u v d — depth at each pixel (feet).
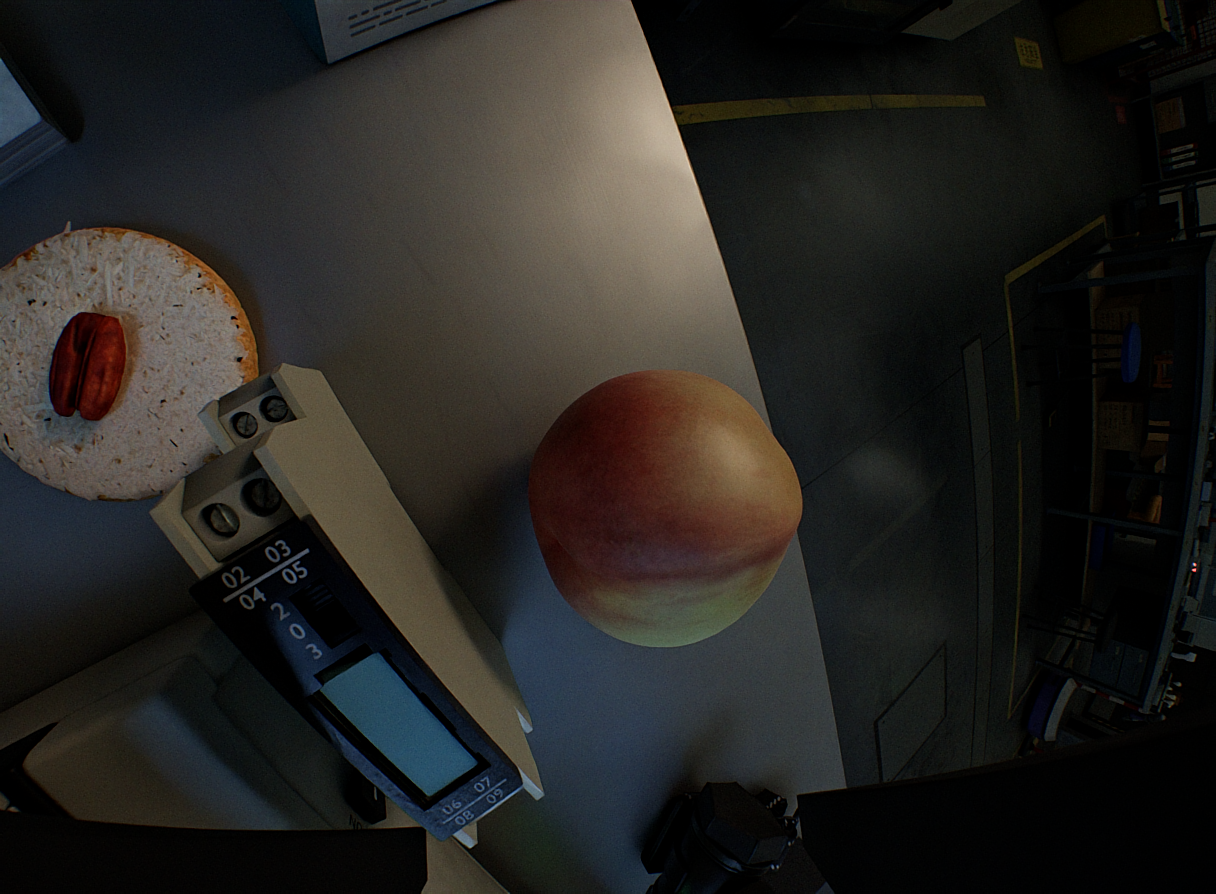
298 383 0.284
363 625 0.183
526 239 0.472
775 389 4.061
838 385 4.457
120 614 0.343
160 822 0.216
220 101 0.327
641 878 0.684
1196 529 6.216
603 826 0.627
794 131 3.827
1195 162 9.451
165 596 0.360
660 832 0.654
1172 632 6.716
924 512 5.602
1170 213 8.490
